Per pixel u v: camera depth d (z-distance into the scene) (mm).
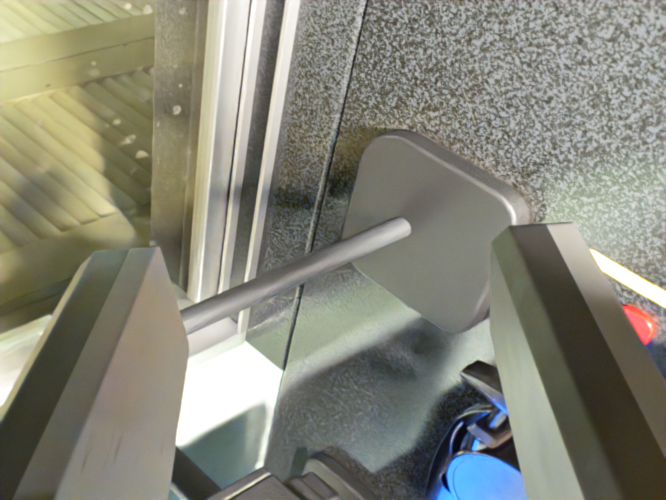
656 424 69
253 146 636
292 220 645
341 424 733
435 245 524
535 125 451
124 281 97
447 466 586
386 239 522
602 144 428
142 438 91
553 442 75
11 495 67
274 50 569
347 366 685
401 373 638
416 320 596
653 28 382
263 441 852
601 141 428
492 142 476
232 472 855
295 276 484
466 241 504
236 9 552
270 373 766
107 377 82
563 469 72
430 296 550
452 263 521
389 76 508
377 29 497
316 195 610
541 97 440
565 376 76
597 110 421
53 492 67
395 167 517
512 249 98
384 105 522
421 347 606
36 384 80
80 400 78
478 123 477
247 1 553
